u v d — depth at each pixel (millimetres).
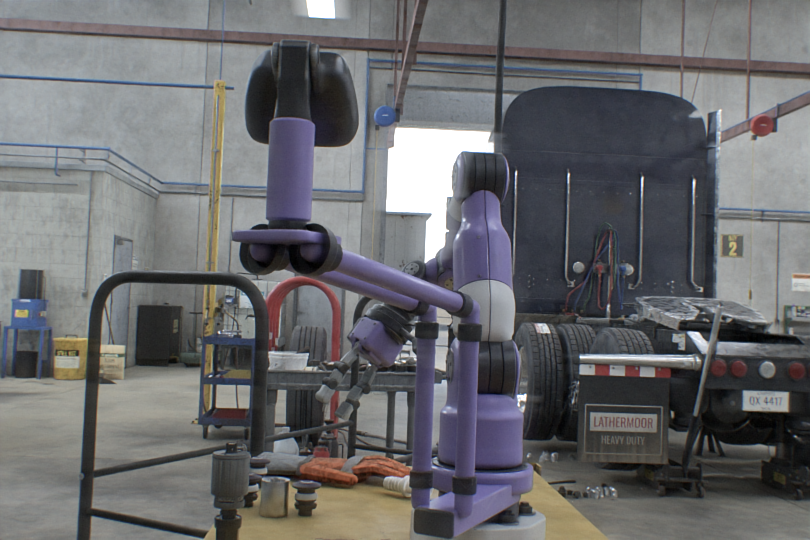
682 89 15124
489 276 971
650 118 9620
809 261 16676
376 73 16329
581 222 9522
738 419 6221
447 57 16423
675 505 5539
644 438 5646
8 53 15934
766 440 7566
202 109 16103
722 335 7033
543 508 1208
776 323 16583
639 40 16665
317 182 16173
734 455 7643
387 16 16388
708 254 9545
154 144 16022
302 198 618
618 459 5630
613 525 4955
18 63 15937
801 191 16726
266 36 16043
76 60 16003
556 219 9507
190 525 4604
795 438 6474
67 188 12529
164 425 8126
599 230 9436
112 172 12932
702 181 9624
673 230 9580
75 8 16043
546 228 9496
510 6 16540
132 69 16058
